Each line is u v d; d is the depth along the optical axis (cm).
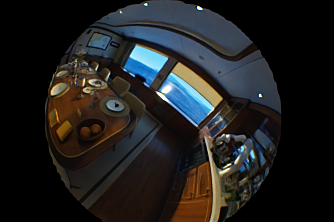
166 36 101.1
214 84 168.1
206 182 56.5
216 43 48.6
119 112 70.9
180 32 63.1
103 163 75.0
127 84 127.4
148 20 54.7
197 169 86.3
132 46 206.2
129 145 127.0
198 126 235.2
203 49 81.7
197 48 90.2
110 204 36.4
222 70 96.5
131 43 196.8
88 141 33.0
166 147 181.4
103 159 79.1
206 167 75.5
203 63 130.5
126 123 67.5
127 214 35.4
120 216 27.2
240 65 47.5
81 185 28.6
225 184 50.6
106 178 62.6
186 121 222.0
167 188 98.8
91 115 46.1
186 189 69.0
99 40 111.7
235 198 25.0
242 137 60.6
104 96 71.6
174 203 58.0
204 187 52.7
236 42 22.5
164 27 64.3
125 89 131.0
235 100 124.6
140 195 69.8
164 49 175.6
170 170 134.4
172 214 41.1
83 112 41.4
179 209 44.5
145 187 84.1
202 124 227.1
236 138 68.9
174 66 200.3
